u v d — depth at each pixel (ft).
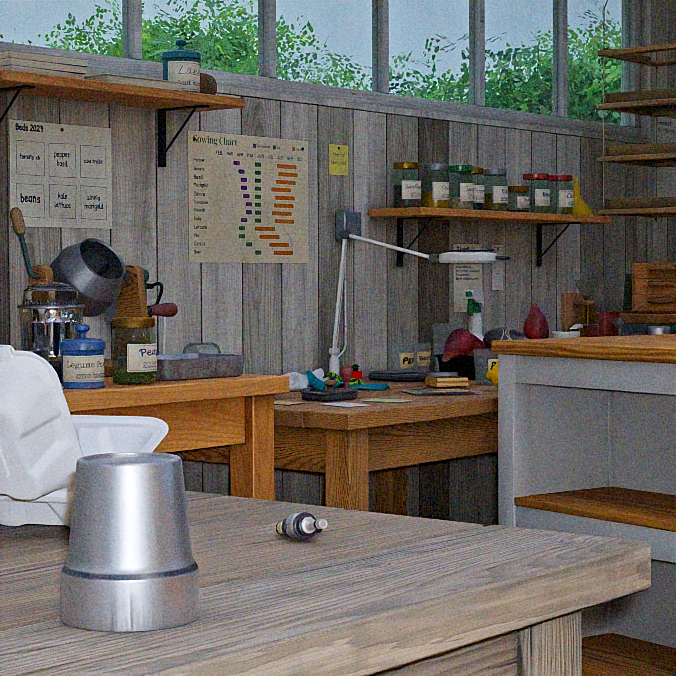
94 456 3.188
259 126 12.833
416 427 10.876
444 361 13.162
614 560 3.881
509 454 11.193
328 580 3.531
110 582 3.024
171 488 3.088
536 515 11.020
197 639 2.965
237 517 4.457
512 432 11.162
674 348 9.926
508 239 15.597
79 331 9.161
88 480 3.068
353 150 13.755
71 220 11.349
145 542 3.045
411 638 3.261
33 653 2.861
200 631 3.031
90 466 3.067
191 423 9.693
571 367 10.709
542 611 3.638
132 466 3.047
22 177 11.006
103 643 2.936
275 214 12.996
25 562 3.771
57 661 2.801
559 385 10.806
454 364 13.376
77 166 11.381
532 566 3.689
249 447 10.042
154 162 11.960
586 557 3.803
